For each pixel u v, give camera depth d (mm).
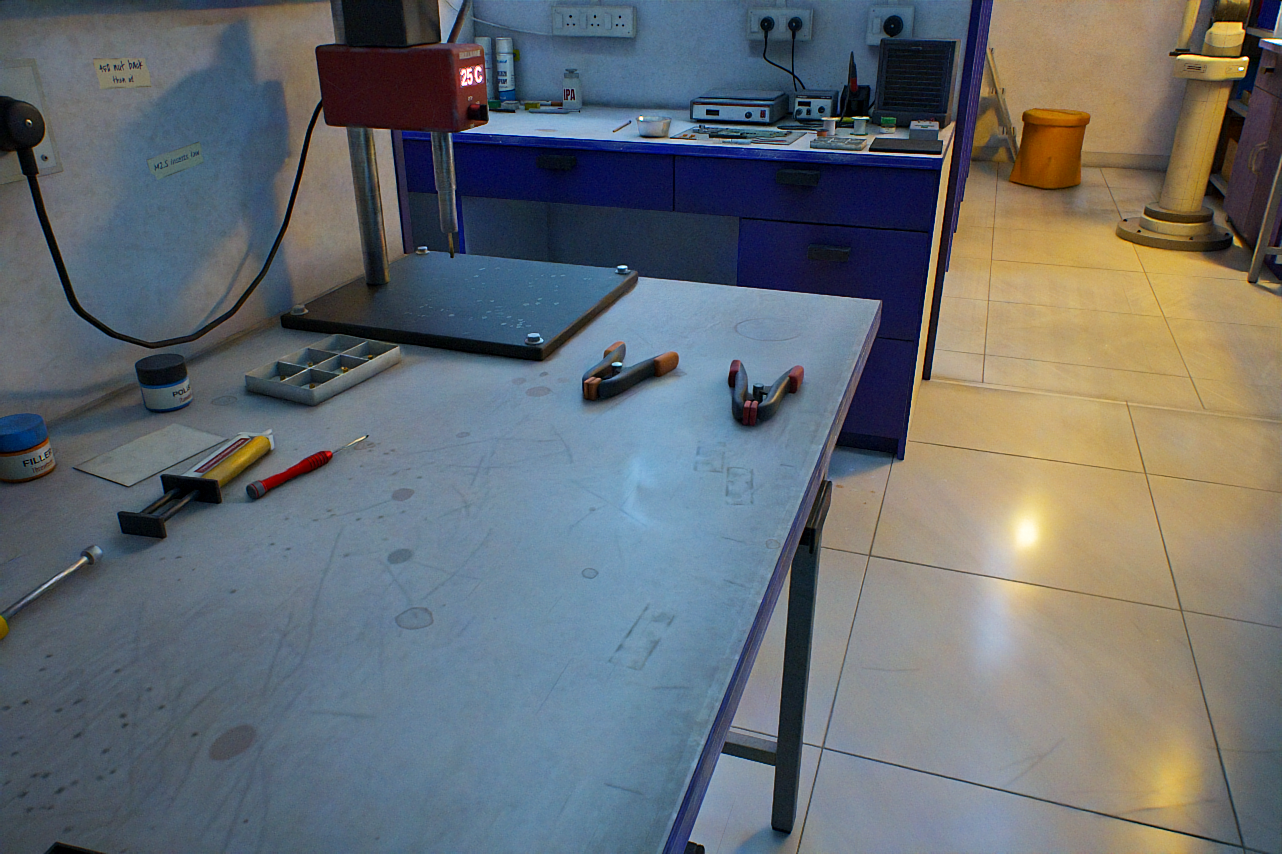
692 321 1033
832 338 984
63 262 801
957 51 2451
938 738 1588
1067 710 1647
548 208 3154
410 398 850
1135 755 1553
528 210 2997
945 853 1382
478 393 859
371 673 518
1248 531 2167
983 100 6167
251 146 987
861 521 2211
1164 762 1539
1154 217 4408
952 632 1842
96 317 839
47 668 523
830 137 2307
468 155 2518
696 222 3008
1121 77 5867
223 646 539
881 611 1903
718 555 621
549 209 3154
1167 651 1789
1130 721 1623
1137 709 1649
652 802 438
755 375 895
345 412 823
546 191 2487
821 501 908
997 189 5505
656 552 625
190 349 948
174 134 892
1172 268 4055
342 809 434
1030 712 1643
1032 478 2395
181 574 604
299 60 1037
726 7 2722
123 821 428
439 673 518
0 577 601
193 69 902
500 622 558
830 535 2156
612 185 2422
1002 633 1839
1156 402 2811
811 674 1733
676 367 914
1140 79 5839
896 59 2492
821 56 2693
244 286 1006
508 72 2940
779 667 1751
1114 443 2568
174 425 798
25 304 774
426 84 961
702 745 470
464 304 1042
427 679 514
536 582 595
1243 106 4902
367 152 1047
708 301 1094
